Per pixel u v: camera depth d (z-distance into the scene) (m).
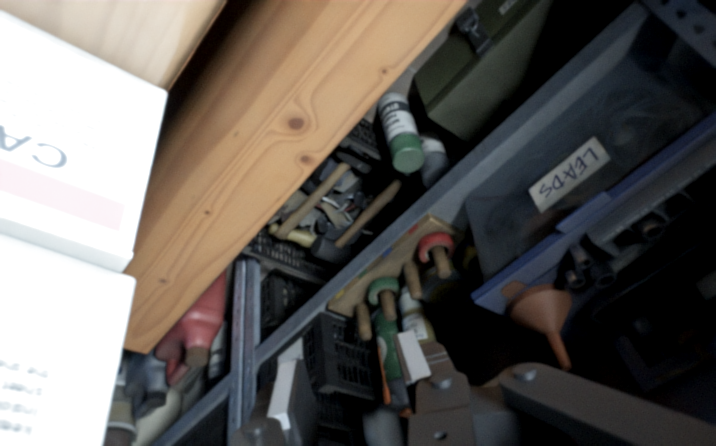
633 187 0.634
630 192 0.639
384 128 1.138
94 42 0.249
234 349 1.245
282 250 1.487
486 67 1.001
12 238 0.180
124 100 0.246
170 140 0.701
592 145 0.715
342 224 1.376
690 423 0.094
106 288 0.190
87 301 0.183
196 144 0.710
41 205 0.186
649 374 0.901
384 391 0.957
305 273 1.388
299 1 0.599
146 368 1.425
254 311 1.245
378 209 1.309
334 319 1.063
